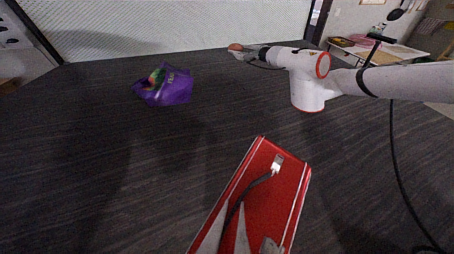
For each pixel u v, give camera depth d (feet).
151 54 3.278
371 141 1.543
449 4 6.219
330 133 1.616
